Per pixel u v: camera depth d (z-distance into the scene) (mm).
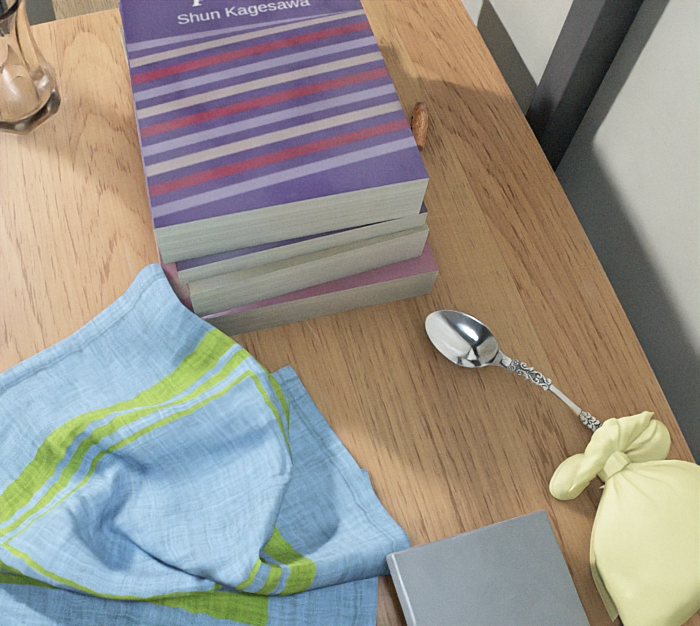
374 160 370
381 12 572
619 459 390
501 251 483
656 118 457
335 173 365
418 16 573
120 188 483
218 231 362
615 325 465
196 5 411
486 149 519
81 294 447
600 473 394
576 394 442
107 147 497
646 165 481
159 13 406
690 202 446
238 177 360
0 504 384
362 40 407
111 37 542
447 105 534
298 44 402
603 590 384
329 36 406
